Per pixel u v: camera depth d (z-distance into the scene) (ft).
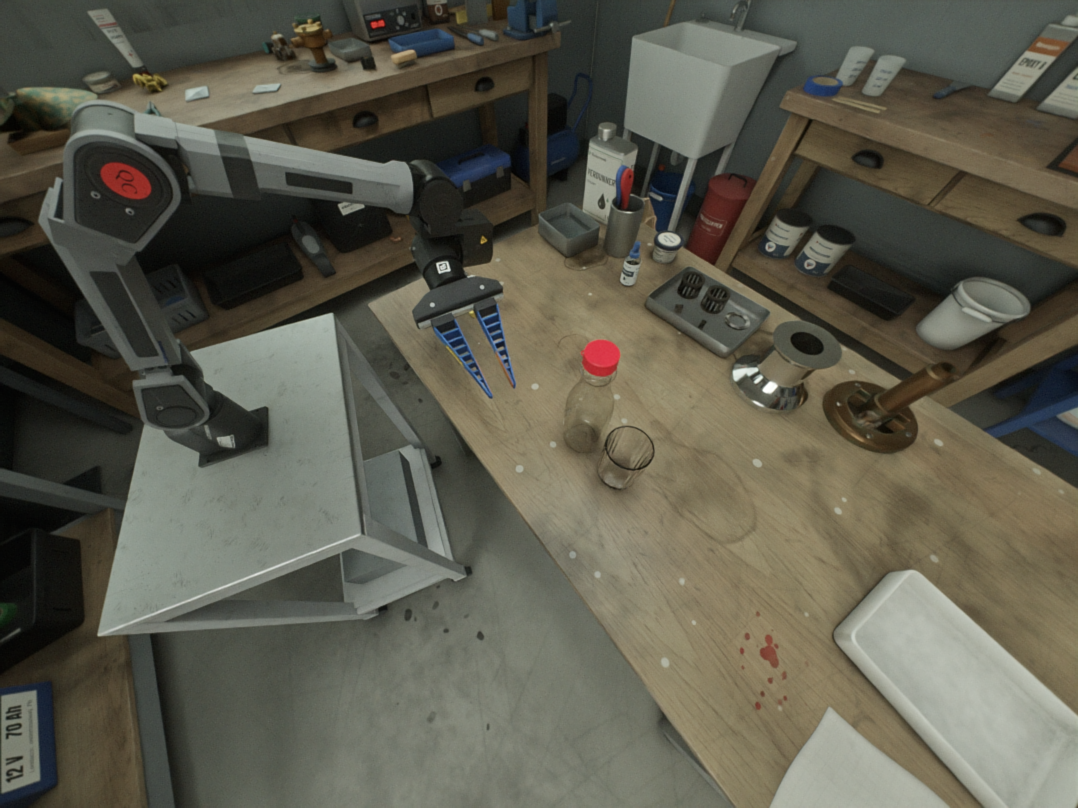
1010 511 1.630
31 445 4.858
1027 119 3.444
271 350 2.131
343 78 3.937
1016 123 3.400
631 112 5.741
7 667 2.829
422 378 2.105
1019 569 1.502
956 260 4.768
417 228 1.506
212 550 1.526
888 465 1.760
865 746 1.219
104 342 4.404
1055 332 3.409
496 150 6.245
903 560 1.530
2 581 3.194
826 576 1.504
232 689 3.399
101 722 2.671
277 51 4.232
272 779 3.062
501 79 4.864
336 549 1.605
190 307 4.731
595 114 8.068
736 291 2.308
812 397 1.980
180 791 3.031
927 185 3.590
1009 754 1.195
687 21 5.475
